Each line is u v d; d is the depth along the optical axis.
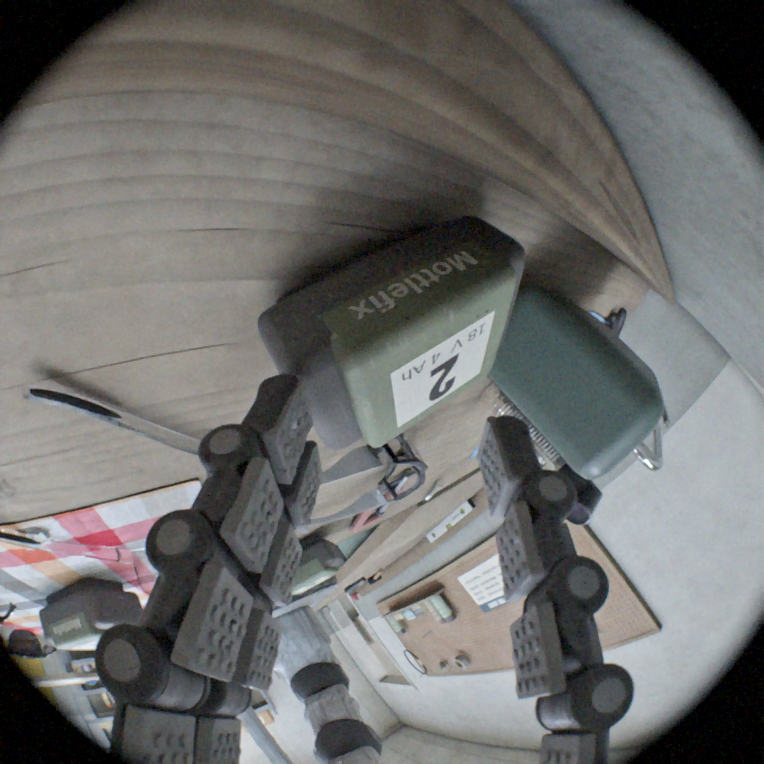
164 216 0.085
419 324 0.107
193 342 0.128
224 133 0.077
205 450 0.068
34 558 0.134
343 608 4.032
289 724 2.520
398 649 2.421
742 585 0.477
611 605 0.918
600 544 0.991
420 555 1.882
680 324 0.705
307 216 0.118
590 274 0.338
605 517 0.983
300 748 2.276
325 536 0.487
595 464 0.187
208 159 0.081
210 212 0.095
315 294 0.119
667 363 0.761
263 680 0.053
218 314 0.126
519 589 0.060
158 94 0.055
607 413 0.179
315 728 0.352
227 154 0.083
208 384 0.149
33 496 0.112
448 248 0.125
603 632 0.933
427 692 2.193
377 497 0.385
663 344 0.763
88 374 0.103
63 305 0.079
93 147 0.054
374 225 0.138
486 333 0.134
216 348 0.138
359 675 3.322
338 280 0.121
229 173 0.088
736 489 0.567
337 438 0.146
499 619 1.418
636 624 0.811
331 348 0.106
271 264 0.125
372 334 0.104
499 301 0.122
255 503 0.061
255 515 0.060
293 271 0.133
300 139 0.092
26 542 0.113
